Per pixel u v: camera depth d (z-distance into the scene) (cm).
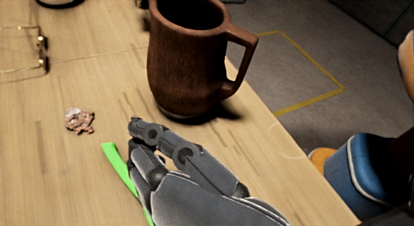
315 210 33.5
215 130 39.7
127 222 29.1
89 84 42.0
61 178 31.2
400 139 50.8
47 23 51.0
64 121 36.6
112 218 29.1
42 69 42.6
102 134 36.2
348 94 192.7
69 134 35.4
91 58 46.2
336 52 230.3
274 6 273.2
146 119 39.1
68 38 48.9
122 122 38.0
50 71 42.6
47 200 29.3
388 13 250.5
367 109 184.5
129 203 30.5
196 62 29.6
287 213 32.7
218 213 14.6
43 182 30.6
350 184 56.7
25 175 30.8
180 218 15.6
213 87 34.1
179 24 35.4
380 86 205.9
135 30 54.0
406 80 39.4
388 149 53.3
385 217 10.5
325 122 169.2
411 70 38.9
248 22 241.8
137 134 18.8
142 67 46.7
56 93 39.7
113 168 33.1
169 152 17.5
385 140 56.7
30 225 27.4
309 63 212.1
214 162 16.6
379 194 51.5
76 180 31.3
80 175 31.8
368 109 184.7
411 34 46.2
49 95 39.3
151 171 17.1
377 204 54.2
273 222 14.1
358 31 264.6
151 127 18.3
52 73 42.4
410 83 38.3
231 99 44.8
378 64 227.7
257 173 35.8
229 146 38.1
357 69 217.2
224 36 28.5
